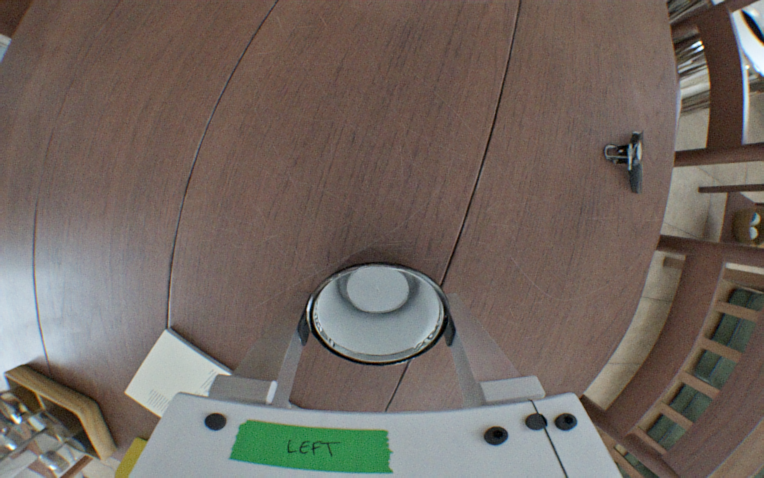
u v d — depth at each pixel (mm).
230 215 193
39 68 157
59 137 172
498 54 189
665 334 288
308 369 210
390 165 195
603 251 212
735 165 1017
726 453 132
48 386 184
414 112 192
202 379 201
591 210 207
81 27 156
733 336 647
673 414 669
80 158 178
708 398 614
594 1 183
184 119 182
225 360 206
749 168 1028
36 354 195
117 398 206
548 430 54
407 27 182
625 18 187
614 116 199
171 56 173
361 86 187
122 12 159
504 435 53
